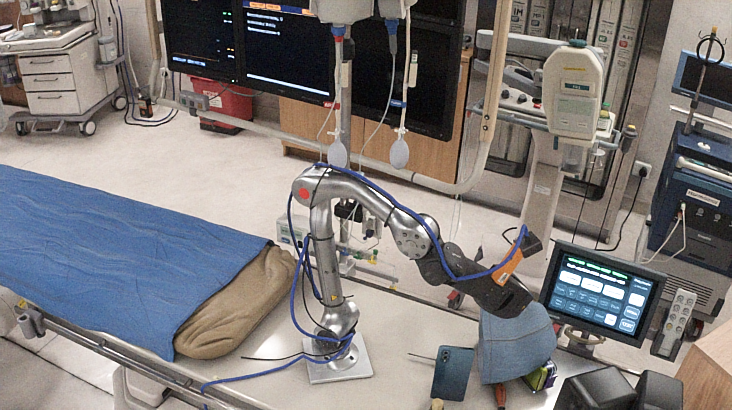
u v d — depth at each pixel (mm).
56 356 2536
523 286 1190
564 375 1399
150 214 1764
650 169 3250
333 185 1088
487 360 1321
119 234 1688
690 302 1303
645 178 3301
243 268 1574
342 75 1289
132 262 1583
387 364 1425
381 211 1086
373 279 2956
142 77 4701
